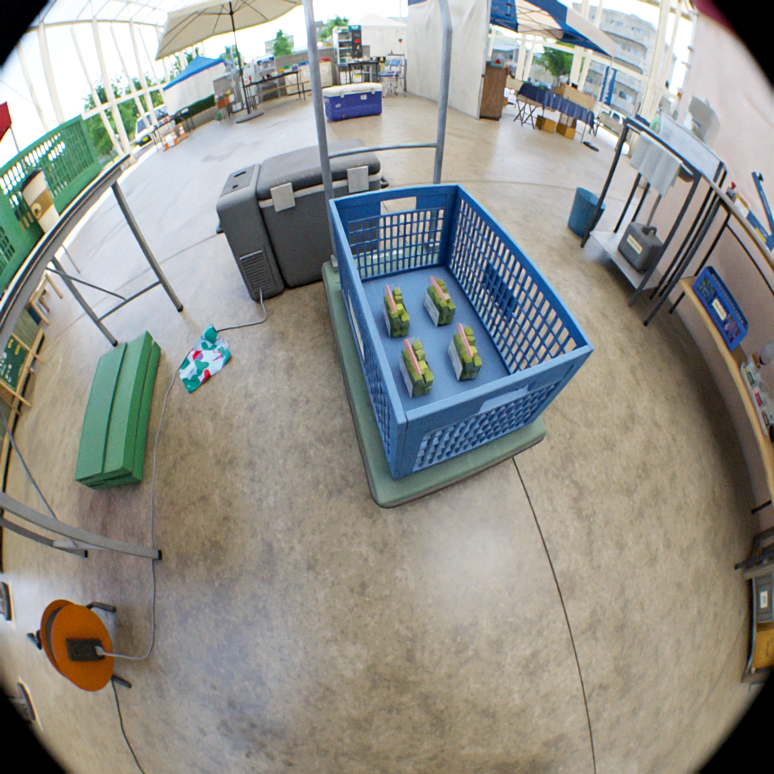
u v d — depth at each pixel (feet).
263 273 3.022
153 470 2.234
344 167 2.387
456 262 2.525
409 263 2.618
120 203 1.844
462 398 1.067
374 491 1.773
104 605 1.332
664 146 1.578
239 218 2.402
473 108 9.329
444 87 1.591
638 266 3.232
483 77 7.770
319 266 3.267
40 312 3.526
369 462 1.851
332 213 1.808
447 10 1.043
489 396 1.116
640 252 3.089
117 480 2.006
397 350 2.228
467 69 8.215
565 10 4.073
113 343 3.118
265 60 15.029
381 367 1.145
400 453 1.313
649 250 2.892
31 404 2.564
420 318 2.391
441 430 1.243
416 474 1.796
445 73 1.487
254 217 2.467
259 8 8.112
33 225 0.683
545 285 1.433
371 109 8.698
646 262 3.124
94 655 0.756
